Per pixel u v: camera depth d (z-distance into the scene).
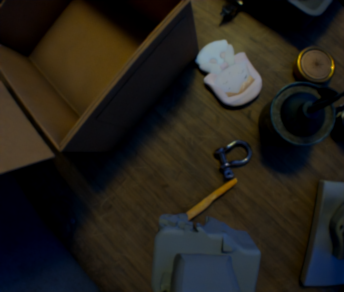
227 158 0.259
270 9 0.245
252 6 0.258
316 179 0.231
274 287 0.236
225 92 0.253
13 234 0.275
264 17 0.254
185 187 0.271
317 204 0.222
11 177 0.358
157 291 0.113
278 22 0.249
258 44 0.255
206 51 0.261
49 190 0.326
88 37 0.316
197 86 0.273
